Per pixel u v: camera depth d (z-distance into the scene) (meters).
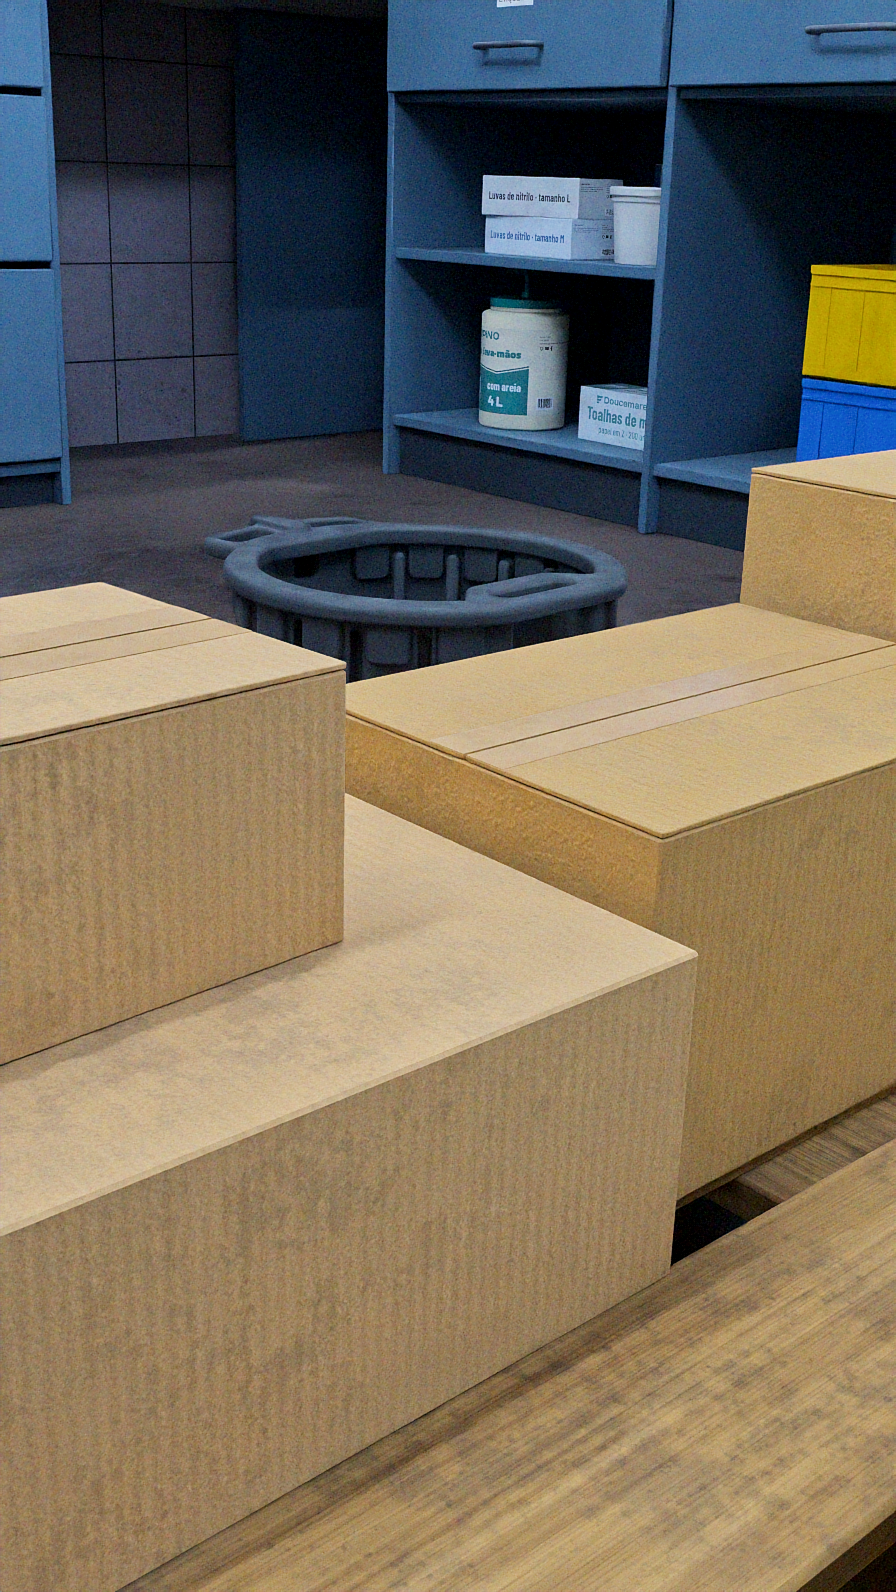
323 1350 0.572
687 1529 0.572
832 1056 0.811
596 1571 0.554
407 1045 0.575
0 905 0.535
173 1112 0.529
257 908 0.614
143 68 3.492
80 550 2.660
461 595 2.153
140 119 3.519
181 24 3.520
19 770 0.526
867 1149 0.844
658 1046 0.652
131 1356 0.514
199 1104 0.534
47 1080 0.545
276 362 3.771
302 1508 0.576
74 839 0.548
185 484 3.243
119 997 0.579
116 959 0.574
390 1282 0.585
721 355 2.926
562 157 3.487
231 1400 0.549
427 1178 0.583
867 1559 0.583
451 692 0.848
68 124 3.419
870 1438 0.617
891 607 0.985
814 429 2.668
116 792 0.555
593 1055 0.626
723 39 2.568
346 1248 0.565
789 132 2.880
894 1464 0.605
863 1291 0.699
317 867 0.629
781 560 1.038
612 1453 0.605
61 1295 0.489
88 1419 0.509
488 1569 0.553
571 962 0.640
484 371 3.230
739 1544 0.567
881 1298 0.695
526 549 2.076
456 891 0.700
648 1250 0.688
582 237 2.988
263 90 3.557
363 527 2.105
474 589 1.800
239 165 3.574
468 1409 0.625
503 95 2.974
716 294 2.873
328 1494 0.582
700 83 2.617
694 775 0.740
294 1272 0.551
